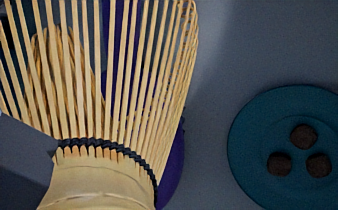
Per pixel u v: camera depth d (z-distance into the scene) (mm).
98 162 122
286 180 450
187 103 454
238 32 426
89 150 123
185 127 461
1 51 1145
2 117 108
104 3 400
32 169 100
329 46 414
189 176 474
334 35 411
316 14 409
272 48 424
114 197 116
